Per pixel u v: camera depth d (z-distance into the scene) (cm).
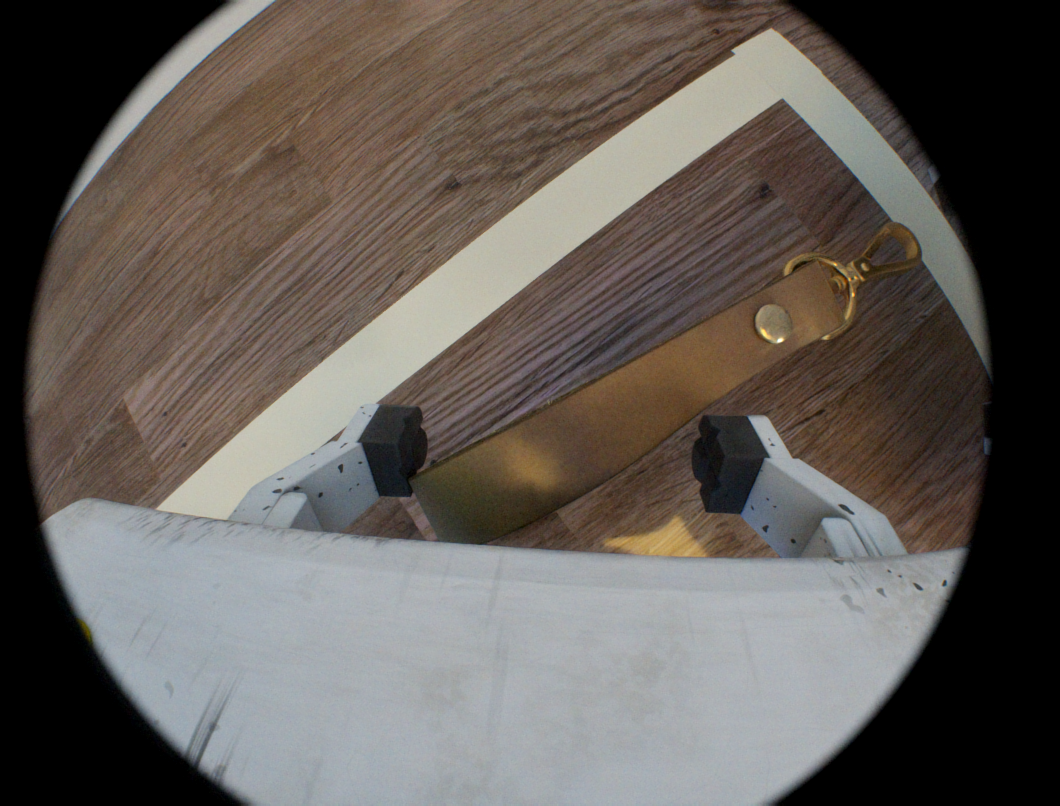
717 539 19.1
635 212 20.6
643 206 20.6
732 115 20.3
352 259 22.5
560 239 21.0
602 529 19.8
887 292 18.7
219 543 6.1
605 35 21.5
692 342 10.5
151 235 24.7
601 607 5.1
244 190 23.8
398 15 23.4
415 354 21.6
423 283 21.8
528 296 21.0
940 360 18.1
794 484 7.8
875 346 18.6
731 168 20.1
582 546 19.8
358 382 21.9
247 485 22.4
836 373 18.8
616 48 21.4
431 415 21.3
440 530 9.4
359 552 6.0
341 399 22.0
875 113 19.2
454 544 6.2
